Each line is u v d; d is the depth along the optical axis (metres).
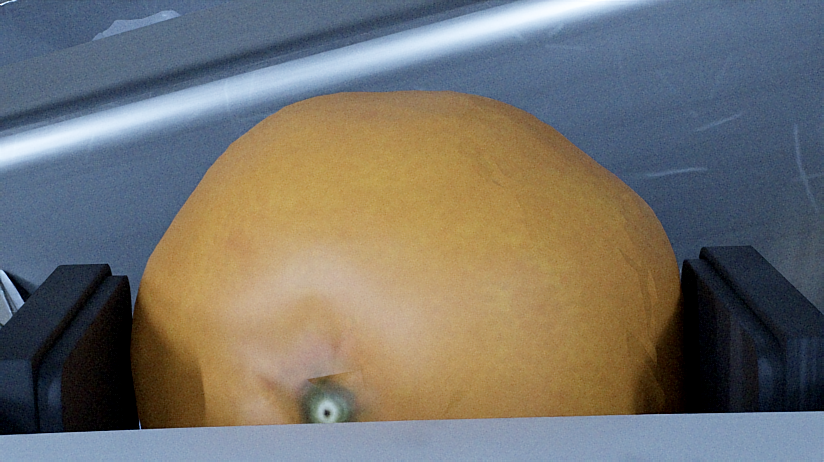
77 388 0.143
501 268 0.145
